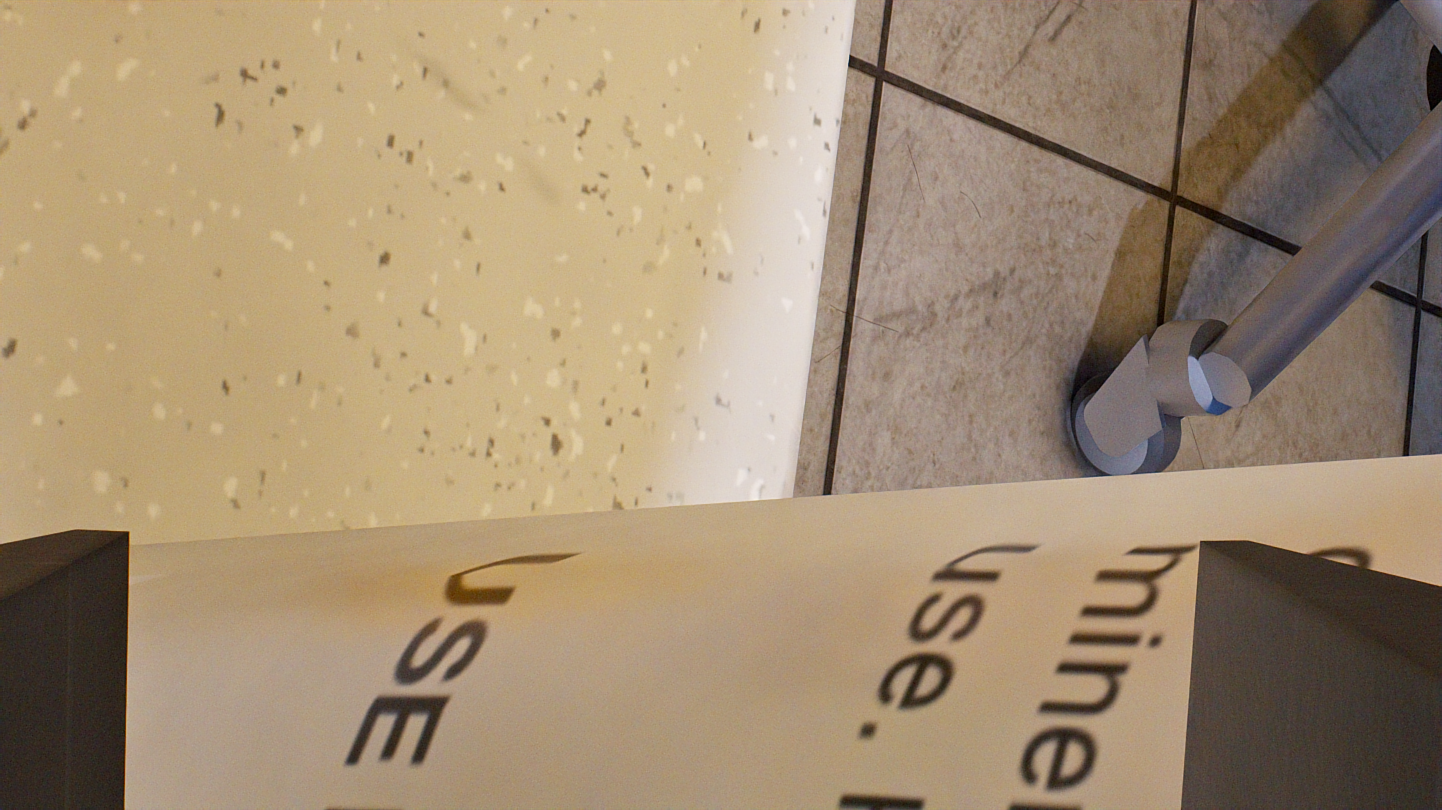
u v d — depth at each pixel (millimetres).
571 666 262
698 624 260
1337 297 1720
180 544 315
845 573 257
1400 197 1755
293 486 351
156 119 342
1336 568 118
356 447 357
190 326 343
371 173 361
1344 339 1921
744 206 400
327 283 356
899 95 1667
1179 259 1817
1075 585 249
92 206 336
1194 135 1833
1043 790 240
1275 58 1890
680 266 392
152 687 280
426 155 366
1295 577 116
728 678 255
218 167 347
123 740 120
